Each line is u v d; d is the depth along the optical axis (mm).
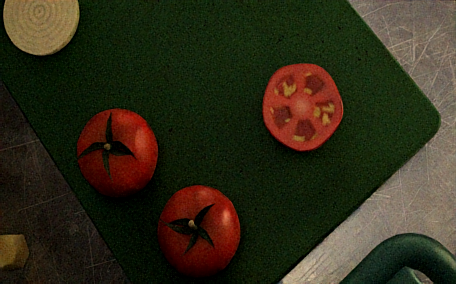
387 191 563
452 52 574
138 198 578
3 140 627
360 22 572
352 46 570
